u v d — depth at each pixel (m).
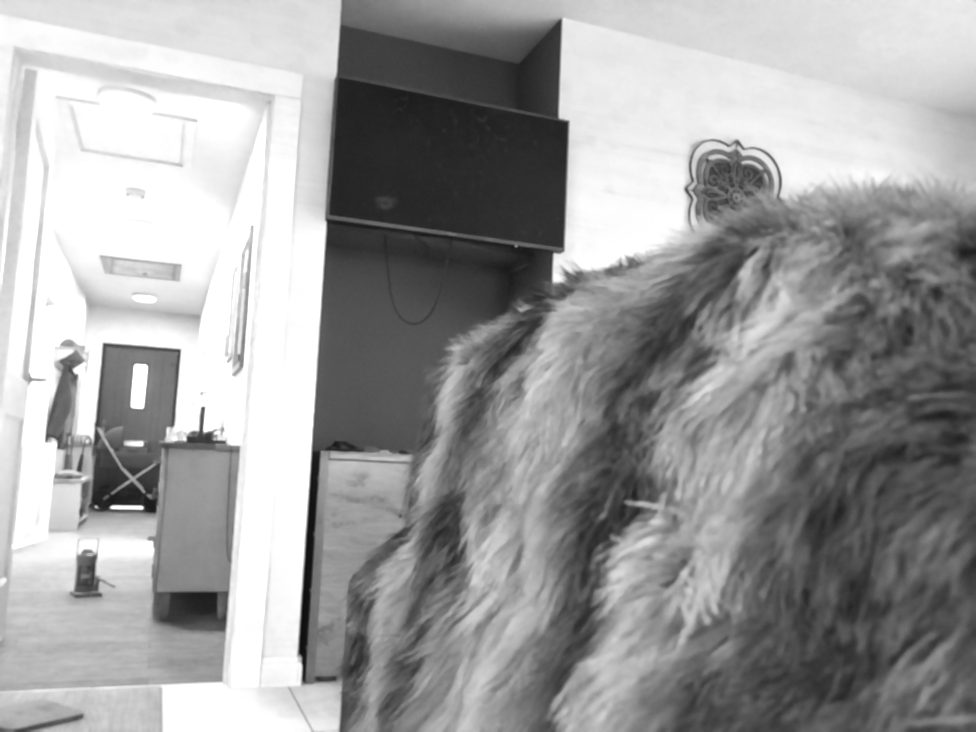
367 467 3.090
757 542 0.417
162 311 11.470
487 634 0.628
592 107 3.538
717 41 3.661
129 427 11.321
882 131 4.082
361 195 3.103
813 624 0.379
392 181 3.148
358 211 3.094
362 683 0.930
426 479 0.900
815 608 0.394
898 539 0.358
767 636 0.389
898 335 0.424
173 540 3.965
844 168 3.981
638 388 0.548
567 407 0.636
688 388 0.514
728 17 3.466
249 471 2.927
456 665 0.684
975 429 0.362
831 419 0.407
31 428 7.688
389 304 3.637
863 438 0.394
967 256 0.440
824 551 0.383
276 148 3.052
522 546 0.654
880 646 0.352
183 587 3.963
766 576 0.407
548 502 0.589
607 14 3.484
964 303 0.417
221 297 7.104
